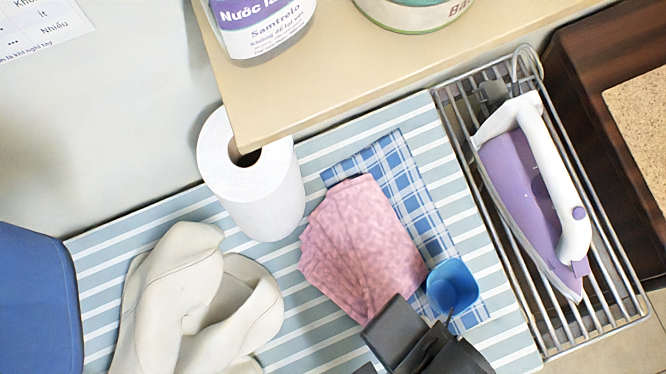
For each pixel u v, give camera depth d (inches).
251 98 19.49
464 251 36.59
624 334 66.15
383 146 38.38
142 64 25.83
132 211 39.86
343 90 19.43
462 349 21.48
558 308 36.44
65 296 16.86
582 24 40.03
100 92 26.47
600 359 65.60
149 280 32.99
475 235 36.81
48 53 22.99
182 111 30.70
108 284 36.96
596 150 40.53
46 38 22.10
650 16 39.96
